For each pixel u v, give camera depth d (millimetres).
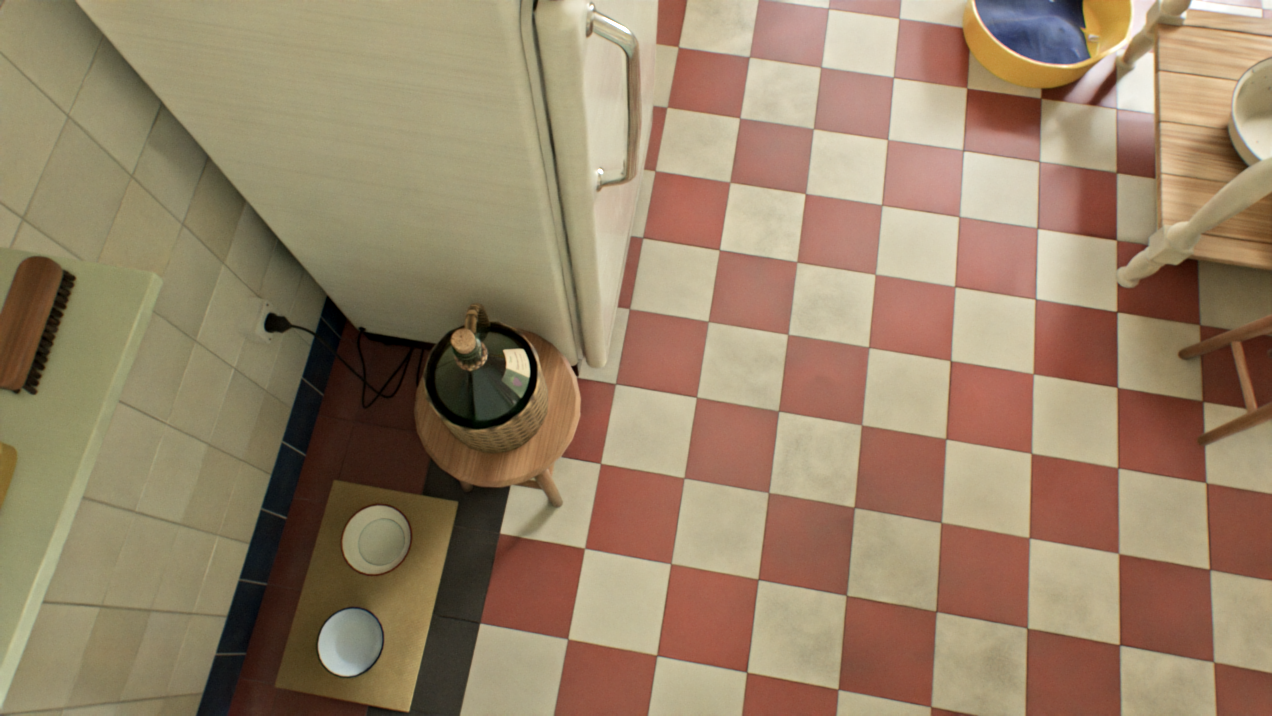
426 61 978
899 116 2345
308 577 1957
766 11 2457
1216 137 2091
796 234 2233
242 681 1891
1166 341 2137
